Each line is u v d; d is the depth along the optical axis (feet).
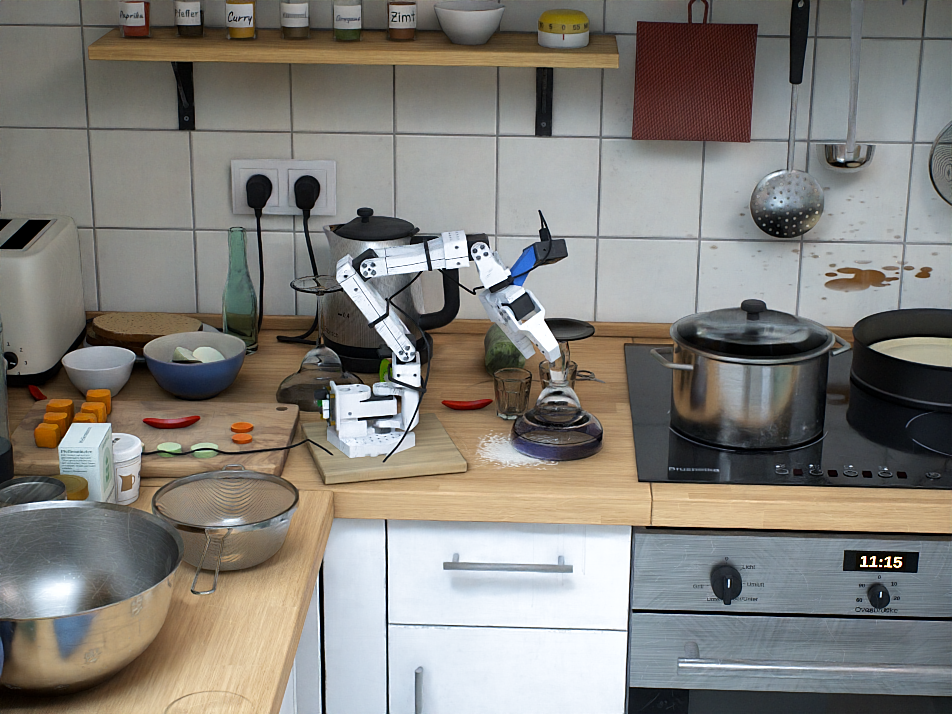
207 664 5.907
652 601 7.423
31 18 8.718
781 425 7.611
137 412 7.874
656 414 8.032
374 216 8.706
